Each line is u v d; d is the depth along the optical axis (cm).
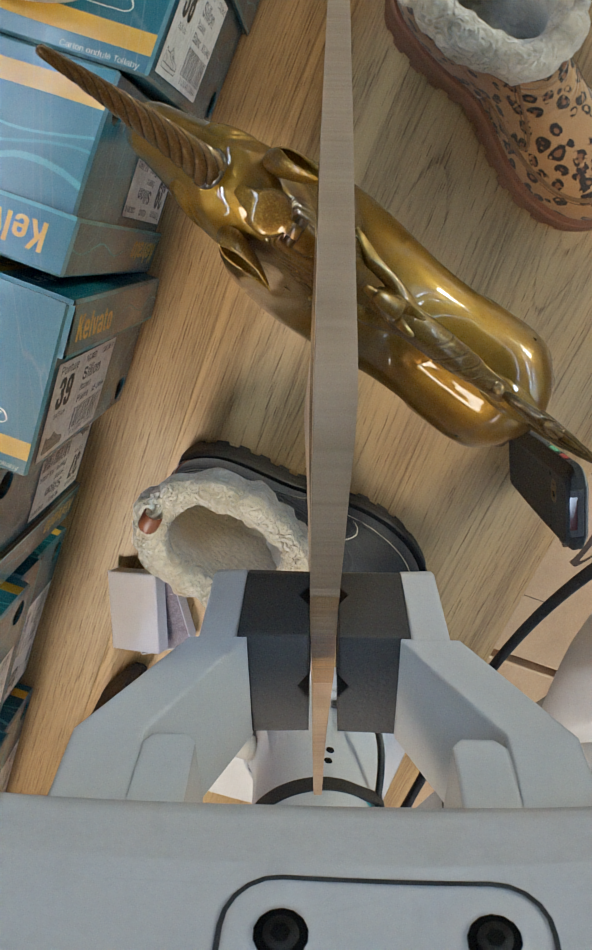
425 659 8.3
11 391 41.4
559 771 6.8
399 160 56.3
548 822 5.5
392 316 32.6
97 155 37.7
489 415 44.5
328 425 5.7
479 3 48.2
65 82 35.8
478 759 6.9
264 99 55.0
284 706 9.5
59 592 70.4
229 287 60.0
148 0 34.2
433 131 55.5
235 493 49.2
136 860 5.2
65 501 62.6
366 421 63.7
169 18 34.8
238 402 63.3
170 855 5.2
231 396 63.2
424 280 42.7
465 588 69.1
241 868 5.1
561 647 78.8
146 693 7.8
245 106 55.2
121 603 67.3
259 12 52.7
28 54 35.3
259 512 49.2
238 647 8.7
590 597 76.7
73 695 74.5
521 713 7.5
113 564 69.2
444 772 8.5
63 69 20.9
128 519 67.5
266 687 9.3
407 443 64.3
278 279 34.2
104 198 41.8
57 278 43.5
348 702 9.4
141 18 34.6
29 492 51.7
